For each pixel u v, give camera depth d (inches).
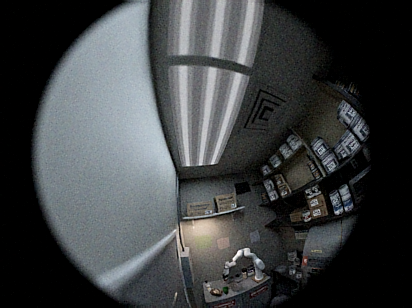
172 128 27.87
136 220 8.01
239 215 48.25
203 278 19.46
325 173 12.53
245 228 42.07
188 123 27.50
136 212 8.65
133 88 8.52
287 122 29.93
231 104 23.45
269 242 32.24
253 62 12.66
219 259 29.05
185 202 52.73
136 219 8.10
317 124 19.27
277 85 16.82
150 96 14.93
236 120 28.31
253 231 40.02
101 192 4.19
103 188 4.53
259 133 34.86
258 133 34.72
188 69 14.62
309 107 20.87
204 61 13.31
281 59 9.64
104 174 4.98
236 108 24.64
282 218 36.59
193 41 9.14
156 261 7.35
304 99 18.33
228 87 19.11
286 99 20.41
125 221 5.99
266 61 11.65
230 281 15.12
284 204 40.42
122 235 4.57
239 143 39.09
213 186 61.41
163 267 7.91
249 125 30.61
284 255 20.36
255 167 68.37
